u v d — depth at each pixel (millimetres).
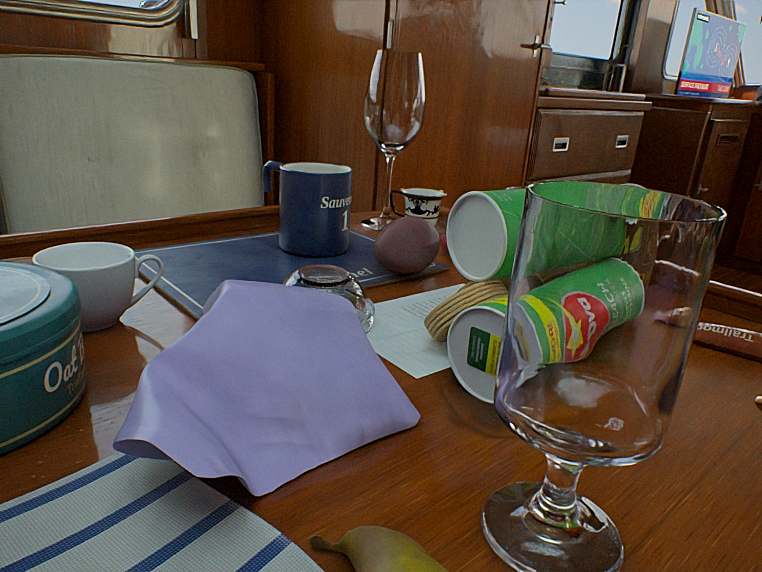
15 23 1189
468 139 1483
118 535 260
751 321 570
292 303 360
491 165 1580
